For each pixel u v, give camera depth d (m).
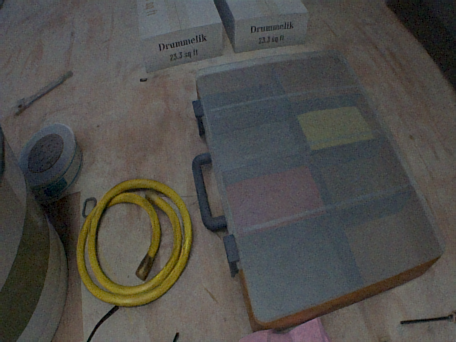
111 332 0.458
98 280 0.481
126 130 0.622
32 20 0.868
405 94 0.681
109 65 0.717
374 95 0.672
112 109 0.650
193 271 0.499
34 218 0.386
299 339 0.452
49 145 0.577
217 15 0.663
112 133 0.620
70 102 0.667
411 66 0.733
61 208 0.548
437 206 0.550
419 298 0.476
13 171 0.337
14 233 0.330
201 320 0.467
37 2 0.928
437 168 0.589
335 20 0.805
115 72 0.704
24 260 0.354
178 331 0.460
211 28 0.657
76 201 0.554
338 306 0.449
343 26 0.793
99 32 0.788
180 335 0.458
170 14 0.669
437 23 0.863
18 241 0.339
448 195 0.561
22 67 0.748
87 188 0.565
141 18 0.667
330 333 0.458
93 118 0.641
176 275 0.482
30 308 0.381
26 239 0.357
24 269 0.356
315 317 0.457
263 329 0.420
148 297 0.465
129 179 0.571
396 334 0.454
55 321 0.449
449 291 0.480
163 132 0.617
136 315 0.470
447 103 0.680
